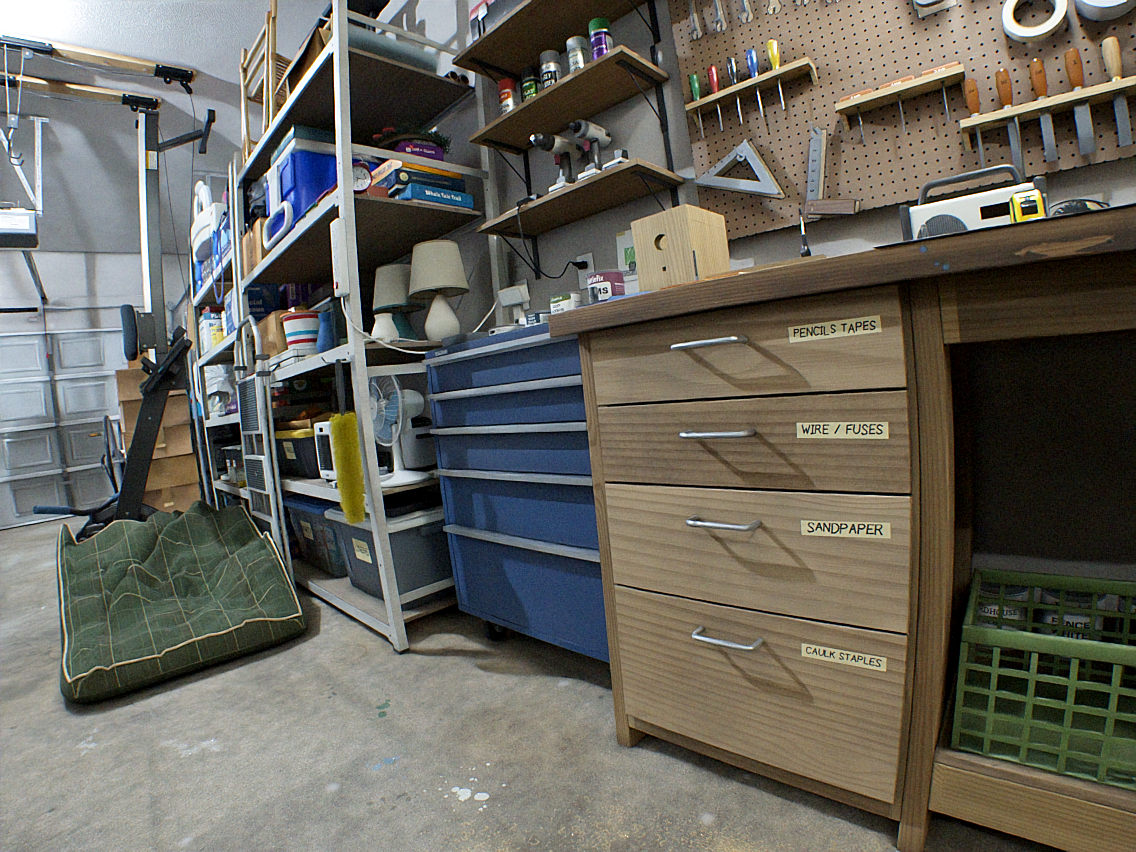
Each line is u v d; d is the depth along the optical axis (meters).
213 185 4.370
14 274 4.652
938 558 0.641
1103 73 0.760
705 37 1.304
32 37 2.111
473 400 1.460
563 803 0.930
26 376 4.767
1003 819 0.594
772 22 1.174
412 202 1.771
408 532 1.789
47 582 2.587
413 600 1.815
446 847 0.832
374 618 1.753
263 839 0.843
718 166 1.329
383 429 1.740
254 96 2.266
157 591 1.790
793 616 0.786
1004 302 0.552
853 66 1.070
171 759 1.073
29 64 2.287
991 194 0.797
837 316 0.682
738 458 0.816
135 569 1.765
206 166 3.989
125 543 1.889
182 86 2.733
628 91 1.509
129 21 2.217
